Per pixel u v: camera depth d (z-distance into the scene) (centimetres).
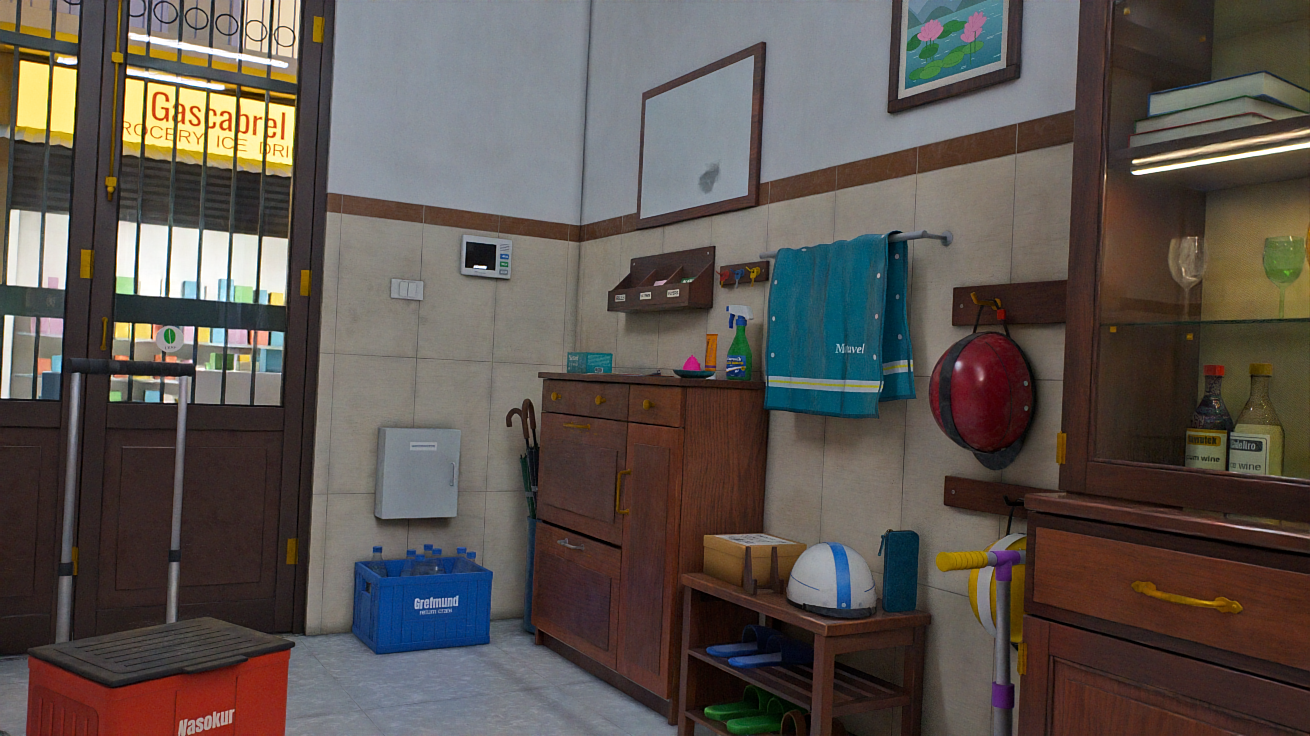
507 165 395.7
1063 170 215.8
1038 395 218.7
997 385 214.4
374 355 370.3
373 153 369.2
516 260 397.9
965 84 238.2
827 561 238.6
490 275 390.2
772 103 305.3
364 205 367.5
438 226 381.7
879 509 258.4
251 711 193.4
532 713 288.8
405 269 375.6
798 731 246.8
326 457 362.2
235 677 190.4
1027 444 220.5
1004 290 225.4
